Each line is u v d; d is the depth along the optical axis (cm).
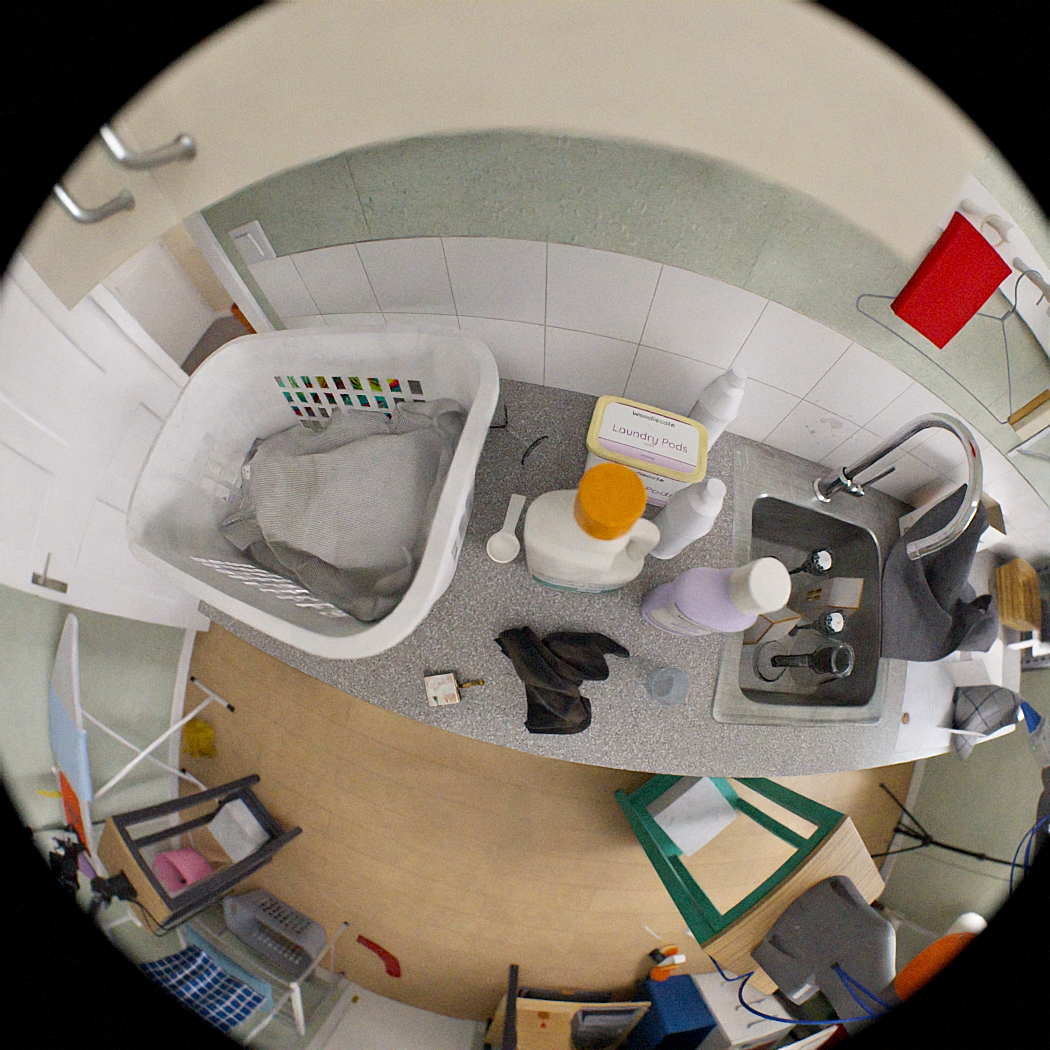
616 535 29.7
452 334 36.6
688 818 91.3
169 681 109.8
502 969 81.8
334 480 44.8
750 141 5.9
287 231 34.9
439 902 96.3
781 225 24.7
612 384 59.7
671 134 6.7
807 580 70.0
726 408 46.3
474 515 56.2
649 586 52.9
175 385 93.2
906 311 20.1
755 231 26.9
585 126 7.2
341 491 42.0
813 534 64.9
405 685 47.8
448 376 41.9
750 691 61.8
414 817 110.8
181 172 5.9
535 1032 45.5
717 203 25.6
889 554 51.2
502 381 64.9
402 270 43.2
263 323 54.5
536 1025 49.8
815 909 27.0
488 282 44.1
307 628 26.8
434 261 41.3
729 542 55.2
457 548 50.2
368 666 48.4
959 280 12.7
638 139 7.3
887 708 44.2
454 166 27.2
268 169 8.0
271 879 89.6
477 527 55.6
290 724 120.4
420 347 38.6
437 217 34.6
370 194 30.6
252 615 26.3
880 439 46.6
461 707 47.0
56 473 43.1
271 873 91.1
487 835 109.5
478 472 58.7
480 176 28.5
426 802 113.5
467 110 6.9
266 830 89.7
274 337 38.3
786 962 21.1
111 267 9.7
